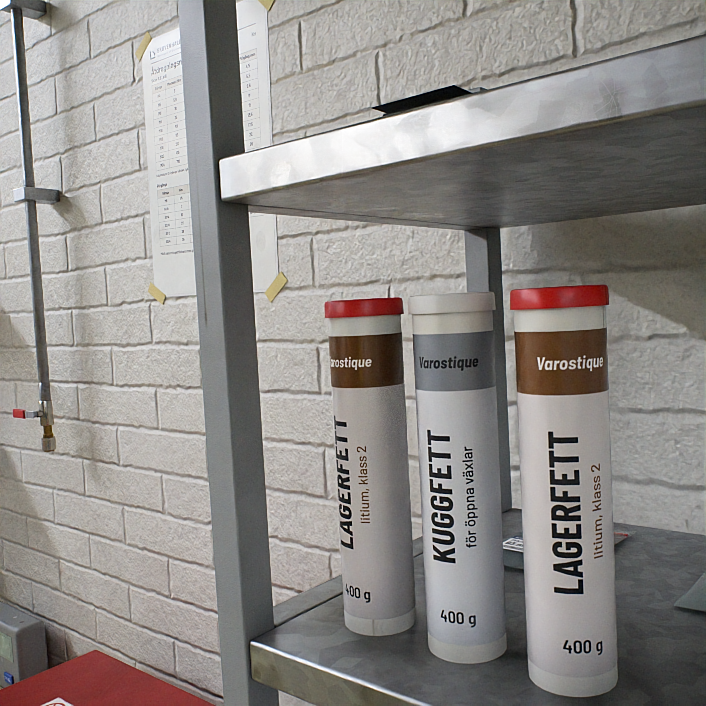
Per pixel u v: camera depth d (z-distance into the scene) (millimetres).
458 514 472
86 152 1384
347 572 534
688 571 613
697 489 736
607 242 774
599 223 778
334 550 1057
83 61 1368
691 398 733
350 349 516
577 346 418
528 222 761
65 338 1483
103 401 1412
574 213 700
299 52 1027
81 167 1398
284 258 1076
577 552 424
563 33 787
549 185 516
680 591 573
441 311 464
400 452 527
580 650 428
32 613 1669
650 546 678
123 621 1428
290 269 1070
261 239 1102
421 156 404
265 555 544
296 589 1113
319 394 1052
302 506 1092
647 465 766
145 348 1311
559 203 619
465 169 436
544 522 431
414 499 960
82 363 1449
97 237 1382
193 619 1284
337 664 486
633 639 498
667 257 737
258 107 1084
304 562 1098
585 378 420
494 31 837
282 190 477
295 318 1071
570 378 419
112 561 1436
